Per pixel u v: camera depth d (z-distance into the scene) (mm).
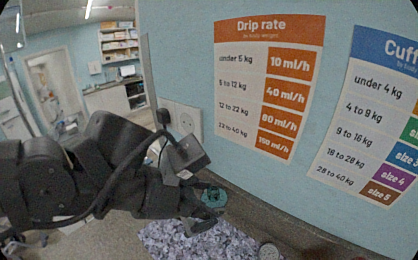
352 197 128
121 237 250
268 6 117
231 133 240
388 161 83
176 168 141
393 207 81
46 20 1045
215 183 317
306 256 200
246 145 228
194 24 193
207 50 202
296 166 180
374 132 91
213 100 240
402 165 70
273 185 224
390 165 82
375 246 102
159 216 147
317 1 83
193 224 168
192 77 250
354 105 100
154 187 143
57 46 1654
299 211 203
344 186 132
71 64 2049
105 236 242
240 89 192
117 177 88
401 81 56
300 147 166
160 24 244
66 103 2886
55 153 70
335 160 134
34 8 637
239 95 198
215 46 187
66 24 1540
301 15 99
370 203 108
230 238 265
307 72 124
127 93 2952
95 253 199
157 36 267
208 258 226
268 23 126
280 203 228
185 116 296
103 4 1442
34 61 1813
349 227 137
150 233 270
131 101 3591
